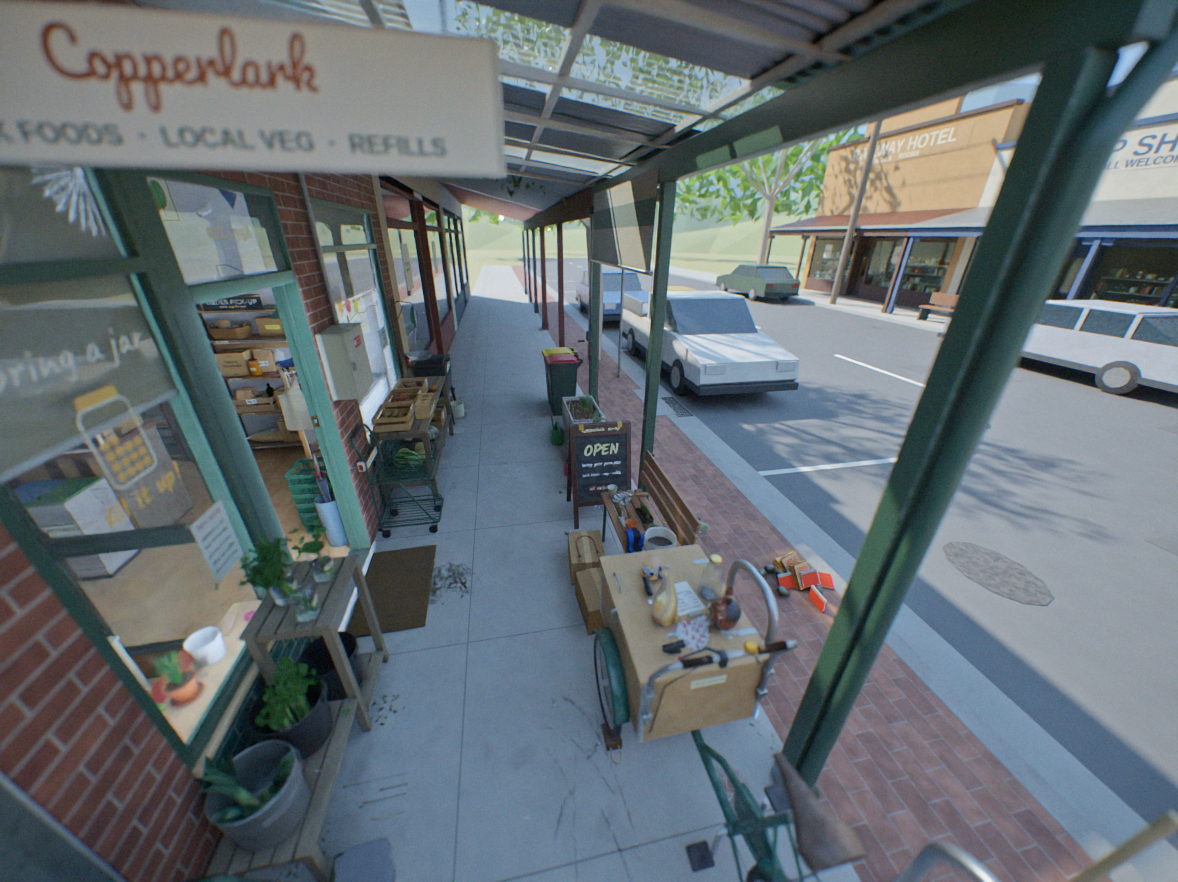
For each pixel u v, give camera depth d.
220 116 0.928
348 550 3.487
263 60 0.903
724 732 2.232
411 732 2.211
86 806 1.119
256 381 4.901
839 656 1.565
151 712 1.350
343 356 2.872
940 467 1.151
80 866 1.110
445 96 0.993
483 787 1.992
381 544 3.561
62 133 0.888
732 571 2.369
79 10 0.816
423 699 2.371
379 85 0.960
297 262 2.609
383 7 1.550
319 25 0.897
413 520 3.582
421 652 2.641
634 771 2.062
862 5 1.143
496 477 4.579
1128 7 0.733
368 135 0.996
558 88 2.007
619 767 2.077
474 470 4.710
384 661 2.565
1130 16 0.732
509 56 1.838
